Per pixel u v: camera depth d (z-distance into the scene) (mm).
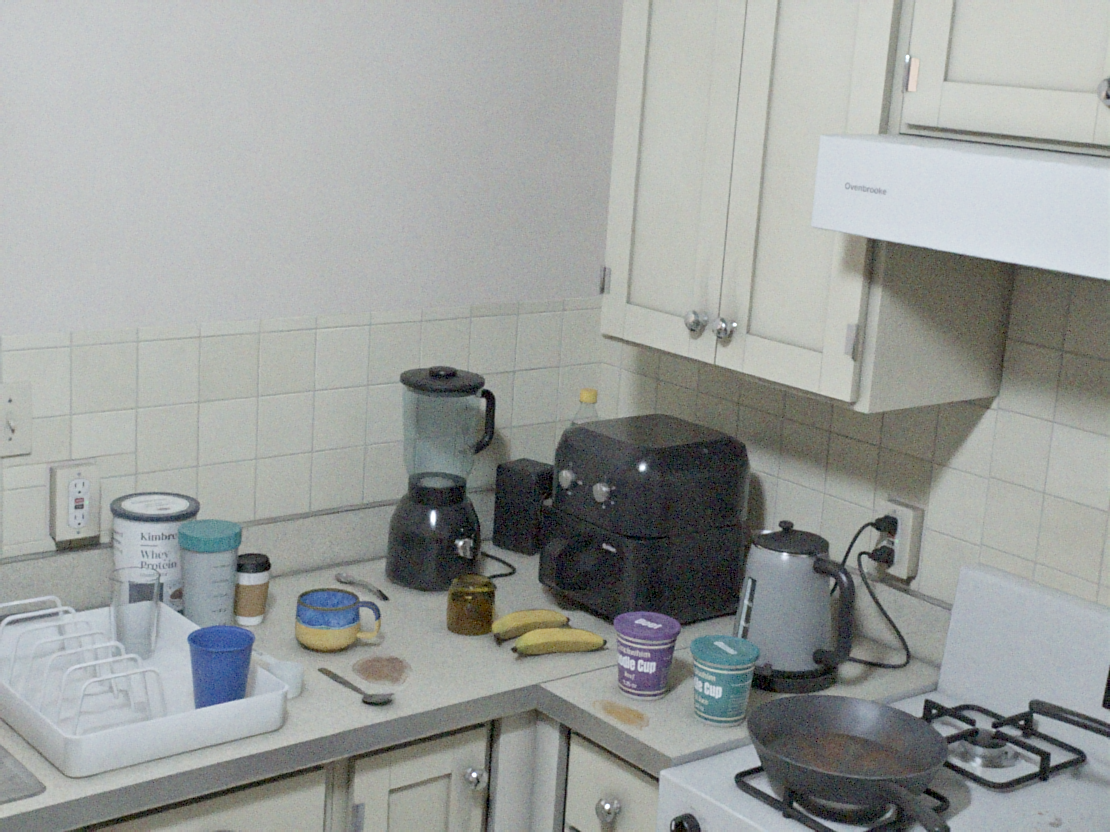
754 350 2632
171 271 2796
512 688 2591
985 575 2672
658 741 2437
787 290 2578
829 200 2302
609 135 3308
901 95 2395
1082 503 2578
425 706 2505
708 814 2303
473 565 3012
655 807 2469
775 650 2642
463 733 2584
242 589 2753
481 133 3120
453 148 3088
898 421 2835
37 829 2143
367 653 2693
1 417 2660
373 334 3061
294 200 2909
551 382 3343
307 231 2937
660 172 2774
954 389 2605
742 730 2494
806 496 3011
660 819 2381
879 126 2406
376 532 3134
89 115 2658
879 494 2881
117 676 2268
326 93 2905
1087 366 2550
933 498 2793
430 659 2684
